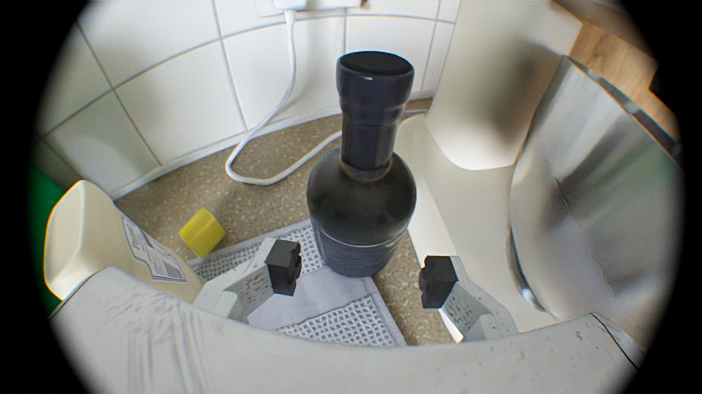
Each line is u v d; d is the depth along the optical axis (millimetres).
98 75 110
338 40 240
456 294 74
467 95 180
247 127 284
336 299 177
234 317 55
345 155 103
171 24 129
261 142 288
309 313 169
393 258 204
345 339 157
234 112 256
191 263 182
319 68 264
